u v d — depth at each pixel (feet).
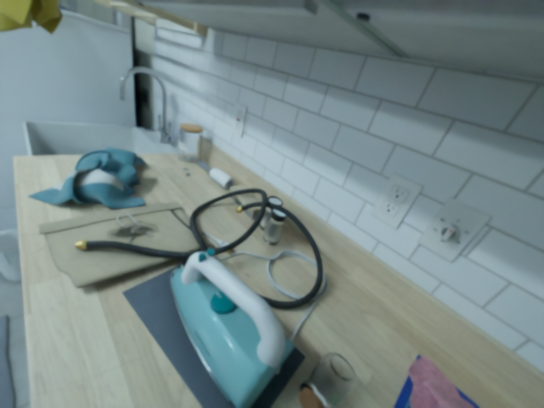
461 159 1.409
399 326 1.725
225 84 2.925
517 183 1.260
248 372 0.997
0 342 3.392
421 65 1.461
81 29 3.549
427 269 1.663
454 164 1.438
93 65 3.845
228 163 3.110
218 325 1.131
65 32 3.459
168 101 4.218
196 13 2.150
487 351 1.452
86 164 2.127
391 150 1.682
